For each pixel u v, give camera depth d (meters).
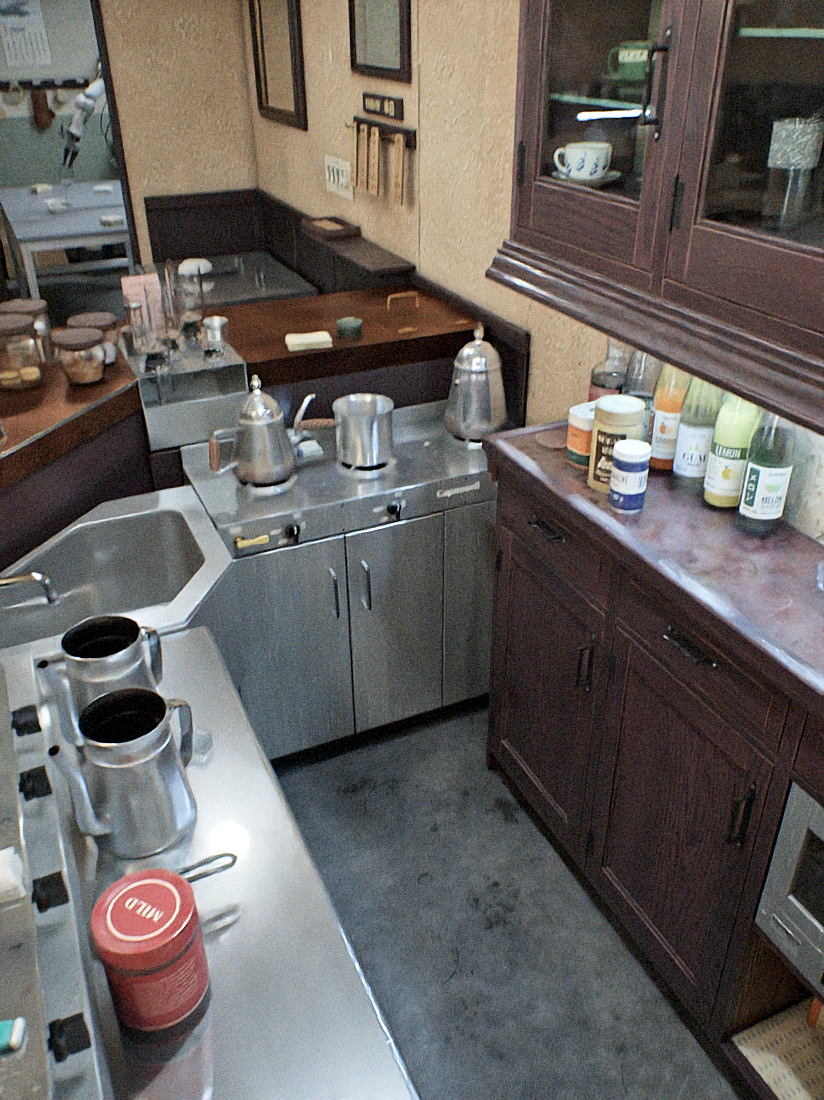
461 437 2.341
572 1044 1.821
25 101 6.661
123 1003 0.970
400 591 2.300
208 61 3.902
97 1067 0.844
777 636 1.360
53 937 0.961
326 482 2.185
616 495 1.687
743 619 1.393
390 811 2.349
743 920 1.567
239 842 1.240
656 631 1.607
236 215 4.229
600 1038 1.831
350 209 3.246
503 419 2.342
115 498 2.161
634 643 1.685
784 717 1.363
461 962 1.977
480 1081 1.760
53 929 0.970
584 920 2.065
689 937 1.750
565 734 2.031
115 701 1.232
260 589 2.124
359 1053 0.989
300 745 2.400
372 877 2.172
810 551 1.569
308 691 2.326
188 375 2.522
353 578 2.220
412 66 2.586
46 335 2.392
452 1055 1.804
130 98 3.846
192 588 1.753
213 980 1.065
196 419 2.245
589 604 1.800
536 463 1.877
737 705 1.450
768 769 1.421
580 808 2.026
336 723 2.417
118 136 3.881
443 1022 1.862
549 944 2.013
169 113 3.931
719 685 1.480
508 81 2.168
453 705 2.655
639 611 1.641
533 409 2.389
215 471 2.087
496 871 2.183
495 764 2.466
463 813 2.341
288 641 2.227
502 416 2.336
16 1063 0.764
